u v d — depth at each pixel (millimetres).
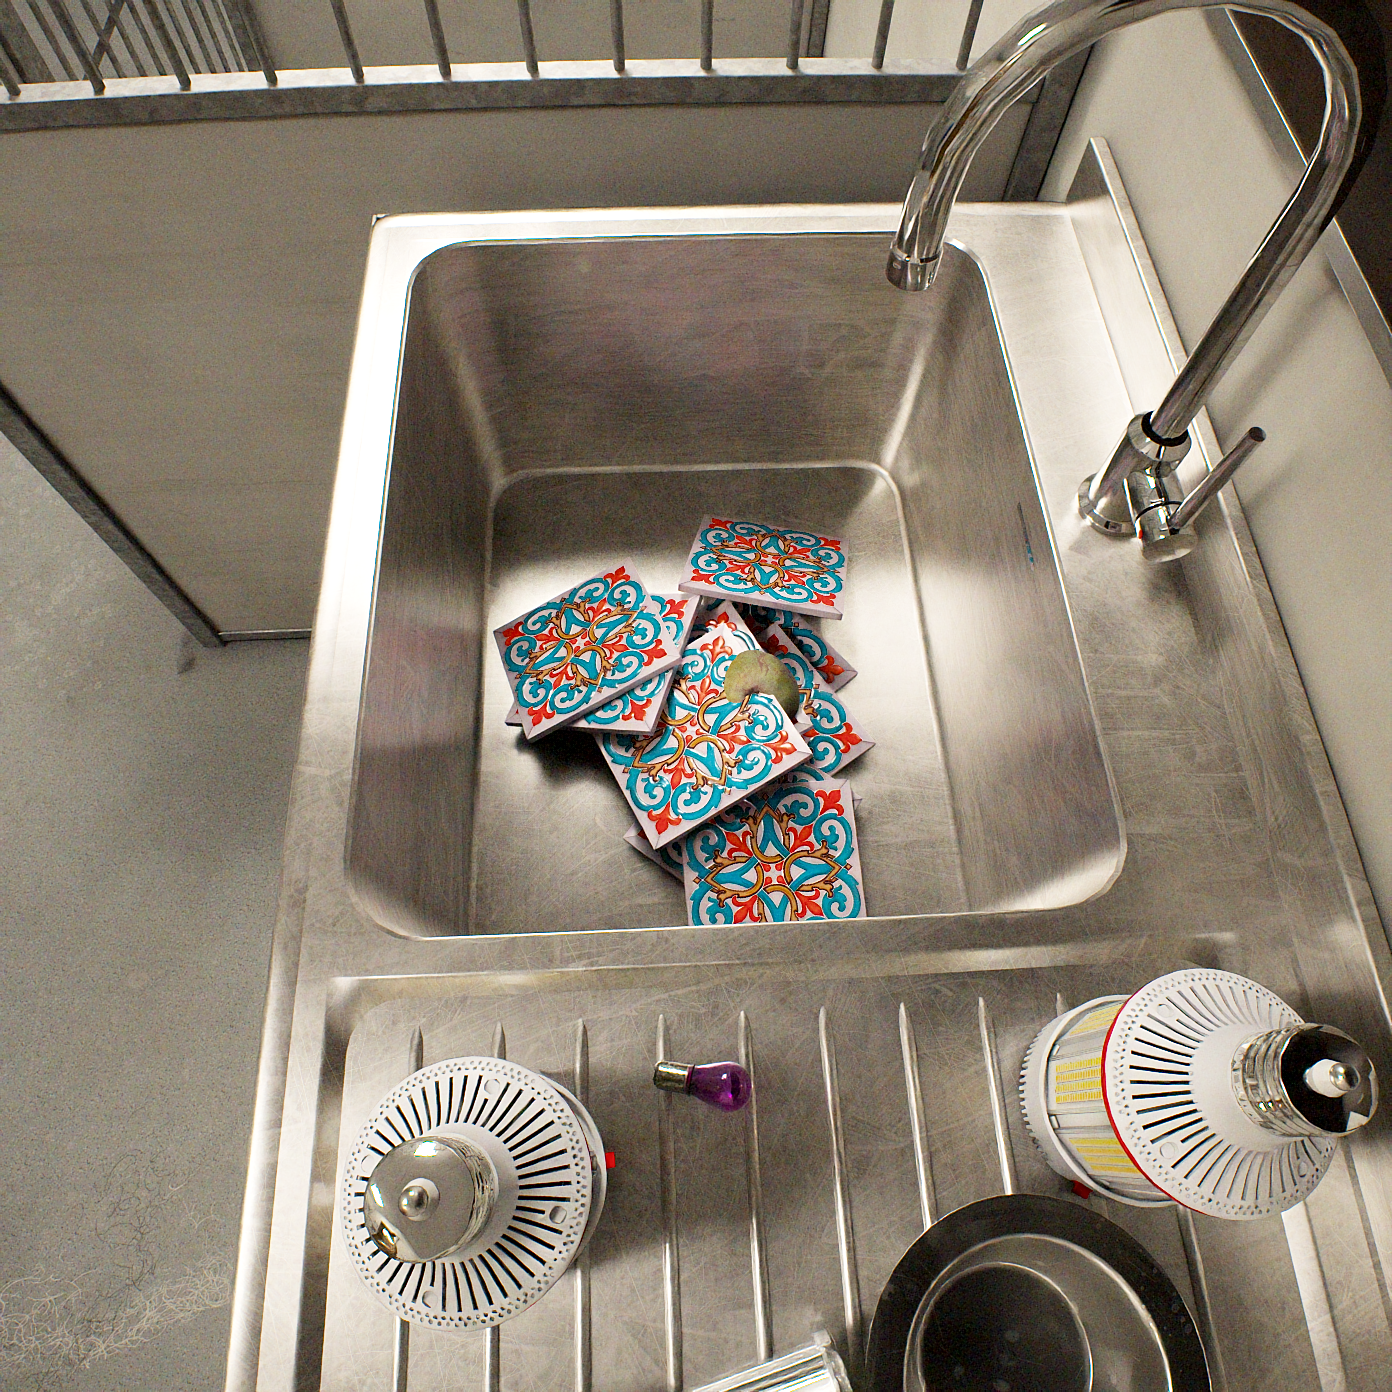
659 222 782
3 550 1680
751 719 810
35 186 833
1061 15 358
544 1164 374
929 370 889
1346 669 513
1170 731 598
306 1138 492
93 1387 1163
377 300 740
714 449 1006
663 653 835
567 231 776
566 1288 471
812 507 1008
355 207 877
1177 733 597
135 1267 1221
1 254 894
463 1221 310
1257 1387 456
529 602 953
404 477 708
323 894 546
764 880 807
